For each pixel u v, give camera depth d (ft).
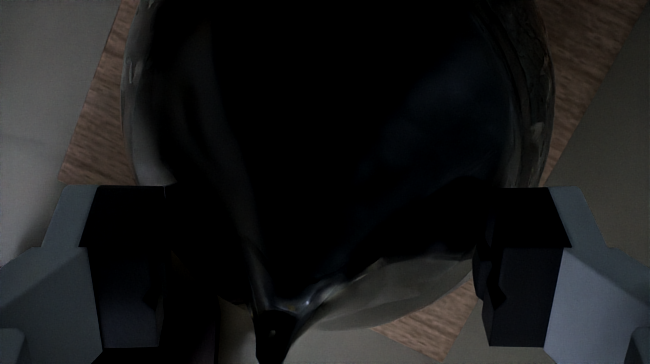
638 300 0.369
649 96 0.690
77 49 0.712
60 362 0.398
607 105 0.695
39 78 0.722
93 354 0.419
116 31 0.638
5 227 0.768
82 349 0.410
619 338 0.385
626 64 0.684
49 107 0.730
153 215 0.427
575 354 0.414
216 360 0.766
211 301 0.743
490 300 0.430
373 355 0.781
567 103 0.631
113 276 0.404
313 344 0.782
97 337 0.418
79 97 0.725
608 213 0.723
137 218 0.413
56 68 0.719
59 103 0.728
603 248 0.402
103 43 0.709
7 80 0.725
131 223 0.410
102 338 0.423
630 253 0.733
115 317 0.417
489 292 0.433
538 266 0.409
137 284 0.407
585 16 0.610
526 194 0.438
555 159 0.644
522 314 0.424
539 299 0.419
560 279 0.409
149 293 0.420
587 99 0.629
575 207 0.428
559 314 0.416
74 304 0.396
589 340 0.402
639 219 0.723
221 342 0.788
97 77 0.650
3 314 0.356
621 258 0.395
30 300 0.368
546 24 0.614
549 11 0.611
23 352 0.338
